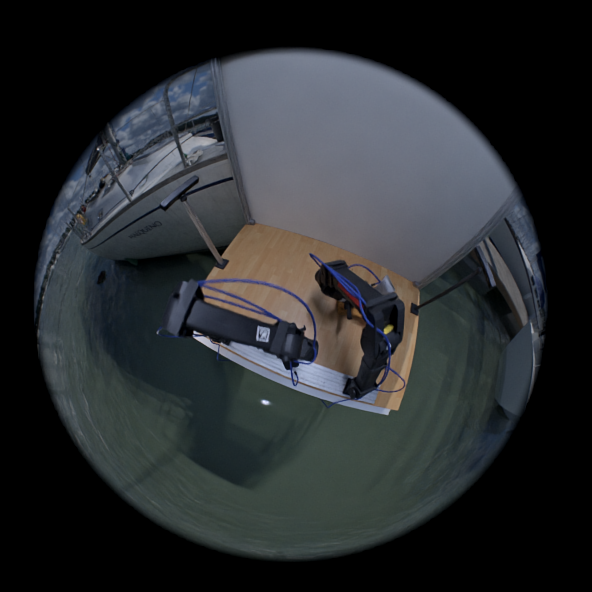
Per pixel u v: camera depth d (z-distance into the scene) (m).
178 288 0.217
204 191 0.693
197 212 0.855
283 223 0.821
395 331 0.283
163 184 0.531
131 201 0.524
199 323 0.228
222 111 0.230
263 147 0.415
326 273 0.449
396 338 0.279
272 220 0.828
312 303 0.712
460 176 0.167
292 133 0.334
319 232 0.783
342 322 0.682
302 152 0.404
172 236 1.059
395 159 0.284
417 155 0.222
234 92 0.156
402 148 0.233
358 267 0.783
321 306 0.708
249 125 0.317
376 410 0.540
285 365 0.459
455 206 0.273
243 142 0.399
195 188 0.648
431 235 0.453
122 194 0.622
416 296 0.729
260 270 0.771
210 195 0.740
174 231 0.994
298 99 0.191
